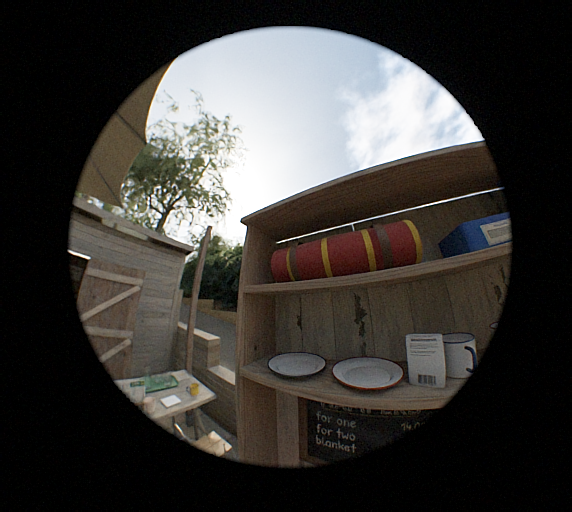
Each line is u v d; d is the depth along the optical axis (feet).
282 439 1.000
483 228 0.544
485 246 0.518
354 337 1.190
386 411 0.746
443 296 0.906
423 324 0.924
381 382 0.668
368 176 1.002
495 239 0.482
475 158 0.620
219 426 3.119
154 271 6.166
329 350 1.253
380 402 0.511
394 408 0.460
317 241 1.262
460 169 0.759
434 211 1.159
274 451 0.900
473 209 0.918
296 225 1.731
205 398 2.484
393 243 0.880
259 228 1.780
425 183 0.986
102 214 3.794
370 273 0.828
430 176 0.904
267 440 0.913
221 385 3.827
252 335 1.289
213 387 3.953
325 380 0.832
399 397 0.490
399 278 0.734
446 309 0.857
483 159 0.596
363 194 1.201
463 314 0.757
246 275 1.431
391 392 0.553
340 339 1.246
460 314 0.773
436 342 0.548
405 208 1.355
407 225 0.871
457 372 0.442
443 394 0.374
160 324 5.727
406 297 1.083
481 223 0.558
